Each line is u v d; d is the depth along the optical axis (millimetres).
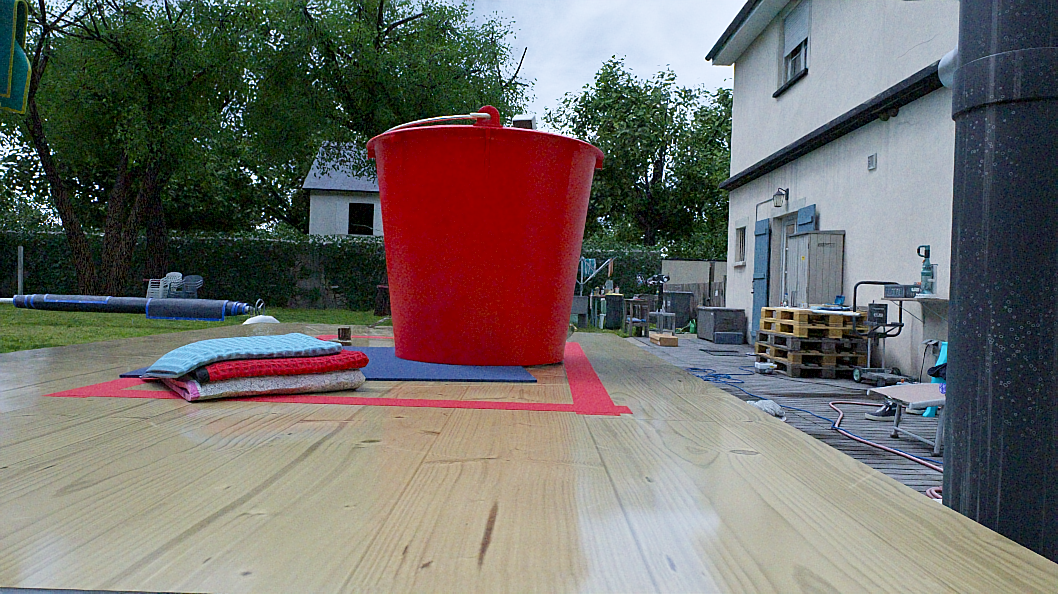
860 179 8241
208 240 21017
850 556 224
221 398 482
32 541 215
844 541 238
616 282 21009
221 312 11102
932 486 3155
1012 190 690
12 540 215
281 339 571
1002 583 206
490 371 670
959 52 751
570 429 415
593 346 1050
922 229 6893
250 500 261
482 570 204
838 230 8586
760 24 11757
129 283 21075
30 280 21062
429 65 15118
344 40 16148
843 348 7608
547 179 711
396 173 725
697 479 312
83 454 321
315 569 200
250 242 20908
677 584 198
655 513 262
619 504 271
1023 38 686
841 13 8907
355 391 535
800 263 8837
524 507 264
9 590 184
